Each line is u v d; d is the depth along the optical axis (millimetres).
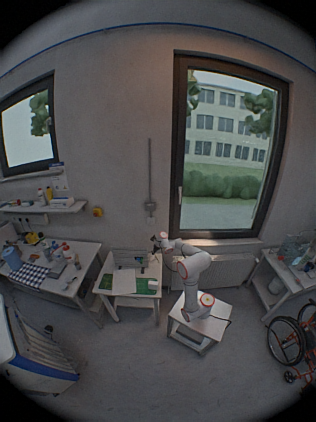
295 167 1103
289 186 1203
